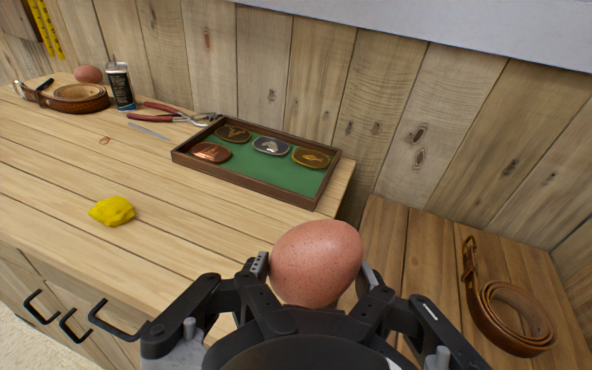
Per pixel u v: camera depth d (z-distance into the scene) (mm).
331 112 681
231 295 156
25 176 527
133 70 836
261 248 464
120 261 415
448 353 113
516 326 496
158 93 851
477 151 611
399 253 593
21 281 637
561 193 596
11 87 787
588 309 534
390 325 154
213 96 781
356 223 856
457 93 562
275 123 759
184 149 626
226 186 572
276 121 755
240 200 545
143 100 821
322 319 129
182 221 488
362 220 656
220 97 775
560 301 547
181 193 541
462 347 117
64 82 851
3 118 665
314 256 175
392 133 657
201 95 794
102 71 881
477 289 499
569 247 627
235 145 681
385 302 137
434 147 639
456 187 674
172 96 837
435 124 610
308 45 613
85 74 810
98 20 782
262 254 197
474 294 500
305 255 177
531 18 448
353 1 521
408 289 528
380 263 567
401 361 107
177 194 538
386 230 640
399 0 496
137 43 776
